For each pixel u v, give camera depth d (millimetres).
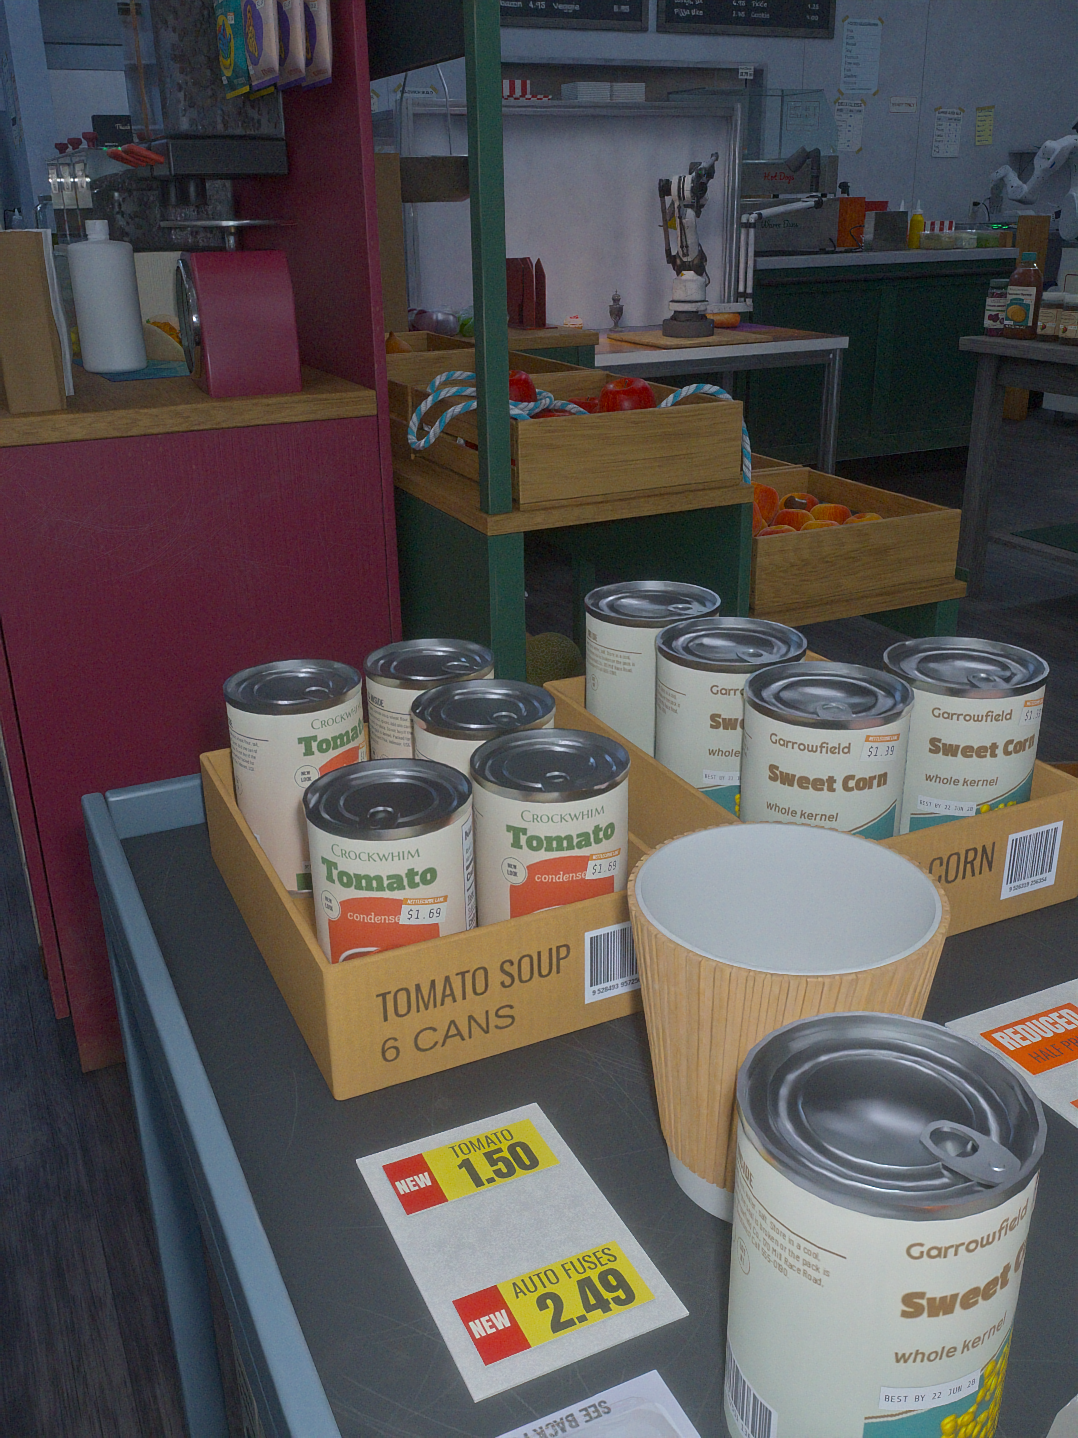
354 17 1503
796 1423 327
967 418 5503
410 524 1761
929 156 8224
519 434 1503
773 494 1969
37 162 6188
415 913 496
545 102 3998
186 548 1625
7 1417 1296
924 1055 346
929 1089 332
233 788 678
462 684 626
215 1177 426
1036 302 3502
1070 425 6592
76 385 1752
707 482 1634
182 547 1623
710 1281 414
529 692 620
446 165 2583
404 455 1877
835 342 3984
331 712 611
